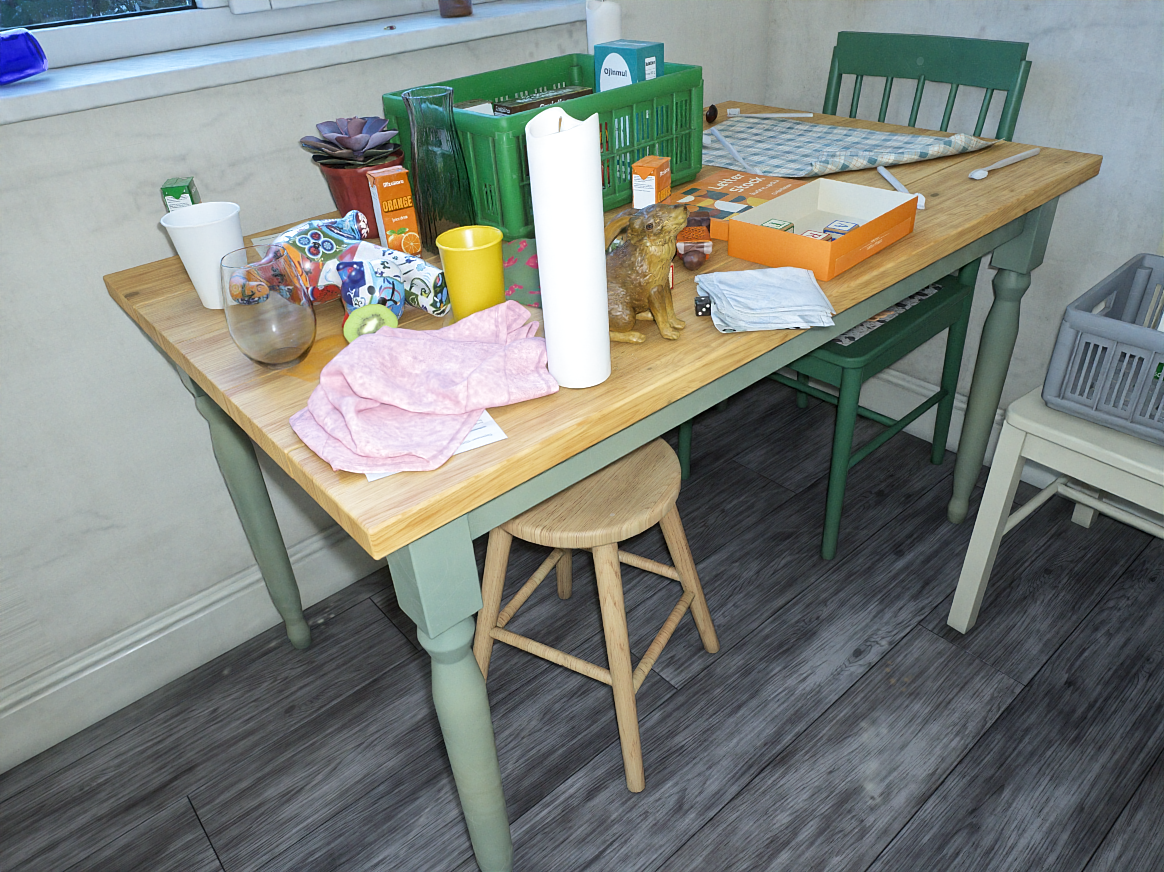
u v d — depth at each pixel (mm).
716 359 842
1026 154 1316
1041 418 1207
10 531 1227
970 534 1679
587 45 1563
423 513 663
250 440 1310
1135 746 1256
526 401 783
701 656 1457
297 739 1365
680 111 1315
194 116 1174
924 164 1333
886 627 1486
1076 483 1718
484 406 763
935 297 1572
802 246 973
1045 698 1338
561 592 1582
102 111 1100
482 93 1340
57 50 1180
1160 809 1171
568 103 1102
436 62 1380
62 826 1260
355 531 660
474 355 822
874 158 1317
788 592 1575
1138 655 1398
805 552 1665
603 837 1189
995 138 1497
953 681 1378
